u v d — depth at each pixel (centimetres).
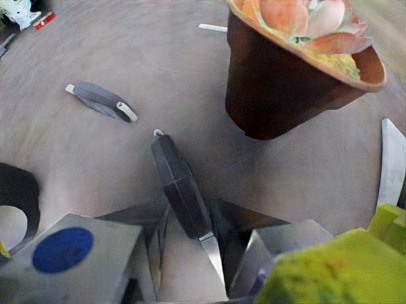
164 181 7.0
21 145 11.6
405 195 7.3
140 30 16.8
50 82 14.7
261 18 5.0
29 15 29.8
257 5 6.1
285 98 5.3
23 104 13.8
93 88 9.0
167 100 12.5
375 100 13.1
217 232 6.7
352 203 9.3
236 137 11.4
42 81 15.0
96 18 20.4
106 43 16.3
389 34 12.7
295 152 10.9
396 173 8.7
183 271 8.4
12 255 7.3
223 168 10.6
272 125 8.1
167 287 7.9
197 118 11.9
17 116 13.2
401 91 14.5
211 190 10.2
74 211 9.5
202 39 15.4
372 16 13.6
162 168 7.2
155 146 7.7
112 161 10.9
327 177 10.2
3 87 16.5
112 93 8.9
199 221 6.4
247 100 7.4
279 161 10.7
